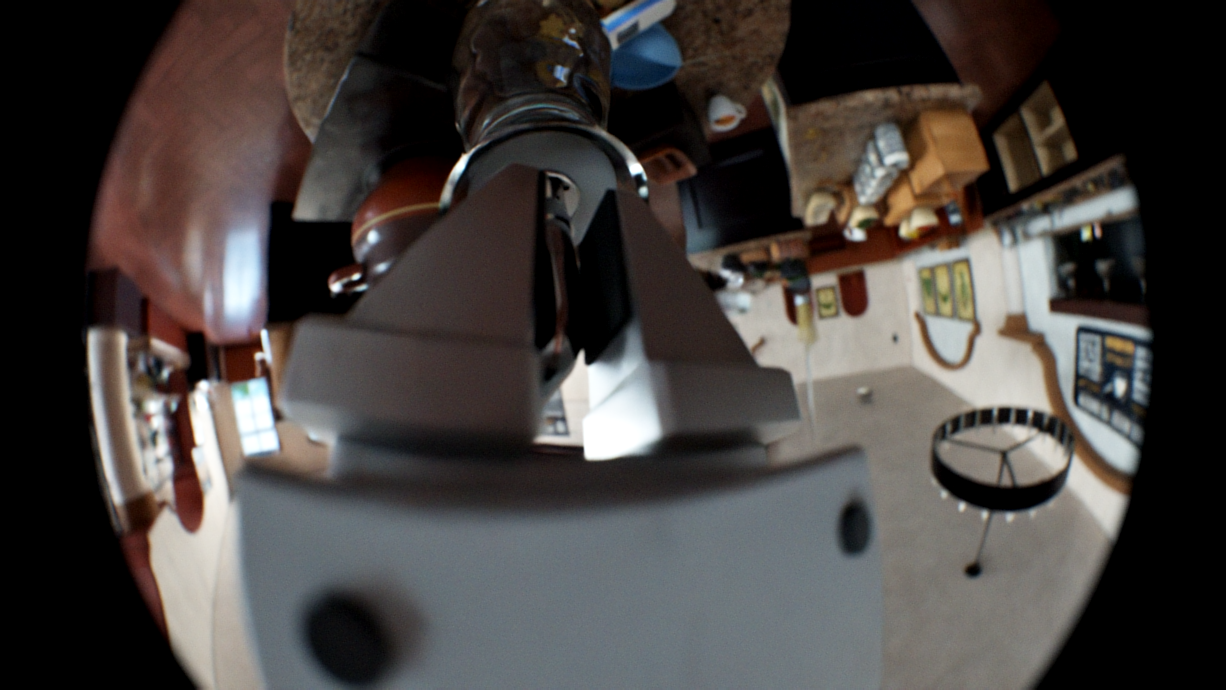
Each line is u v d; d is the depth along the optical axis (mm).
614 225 61
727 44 422
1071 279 861
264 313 3510
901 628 1084
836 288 7515
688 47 432
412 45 217
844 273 7320
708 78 521
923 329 5510
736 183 2465
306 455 5994
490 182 52
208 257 1342
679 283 59
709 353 54
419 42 223
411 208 287
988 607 644
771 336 8561
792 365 8317
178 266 1035
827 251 7228
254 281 2336
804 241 2432
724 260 2606
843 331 7513
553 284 66
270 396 5343
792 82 647
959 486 1071
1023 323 1829
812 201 1217
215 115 472
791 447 4650
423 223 295
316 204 318
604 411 57
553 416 5017
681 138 579
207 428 2984
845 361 7536
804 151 817
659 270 58
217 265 1550
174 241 794
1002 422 1331
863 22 490
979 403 3053
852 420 4819
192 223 871
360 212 288
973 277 3062
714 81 531
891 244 6560
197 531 1151
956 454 2511
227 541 1994
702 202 2631
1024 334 1755
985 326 2843
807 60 611
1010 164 1322
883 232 6641
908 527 1986
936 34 766
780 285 8305
